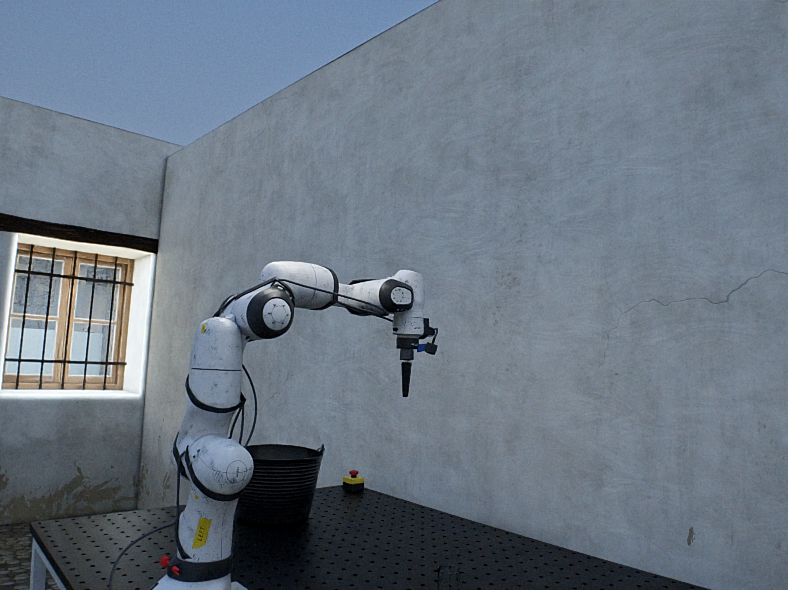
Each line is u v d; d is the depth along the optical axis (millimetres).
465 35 2568
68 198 4564
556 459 2010
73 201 4590
